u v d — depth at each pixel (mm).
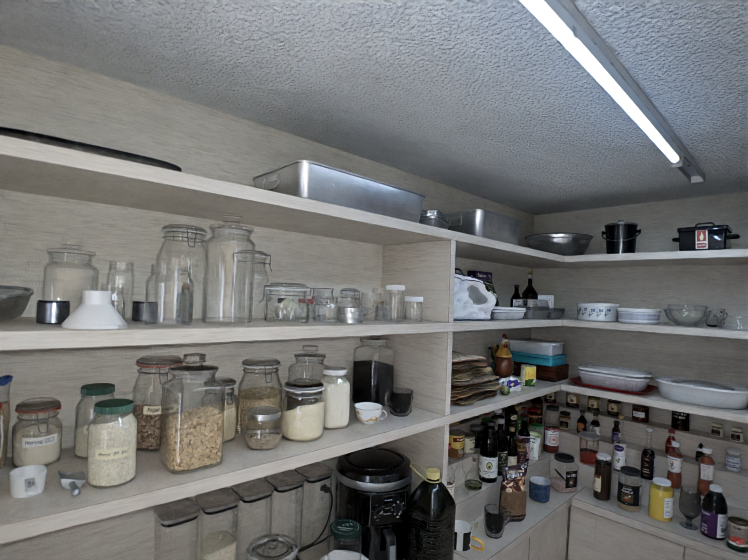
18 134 729
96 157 784
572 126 1322
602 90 1082
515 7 787
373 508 1395
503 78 1054
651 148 1464
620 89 981
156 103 1190
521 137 1437
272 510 1443
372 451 1619
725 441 1850
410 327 1386
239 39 929
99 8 821
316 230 1447
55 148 739
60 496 796
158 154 1196
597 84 1054
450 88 1121
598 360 2394
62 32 902
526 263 2376
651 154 1523
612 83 946
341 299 1654
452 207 2141
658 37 844
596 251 2436
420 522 1378
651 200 2194
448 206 2118
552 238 2280
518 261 2276
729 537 1552
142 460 999
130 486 862
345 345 1667
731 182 1793
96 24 875
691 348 2059
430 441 1555
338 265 1644
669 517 1753
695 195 2043
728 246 1760
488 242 1705
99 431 842
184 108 1244
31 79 988
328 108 1276
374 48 949
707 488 1751
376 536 1405
